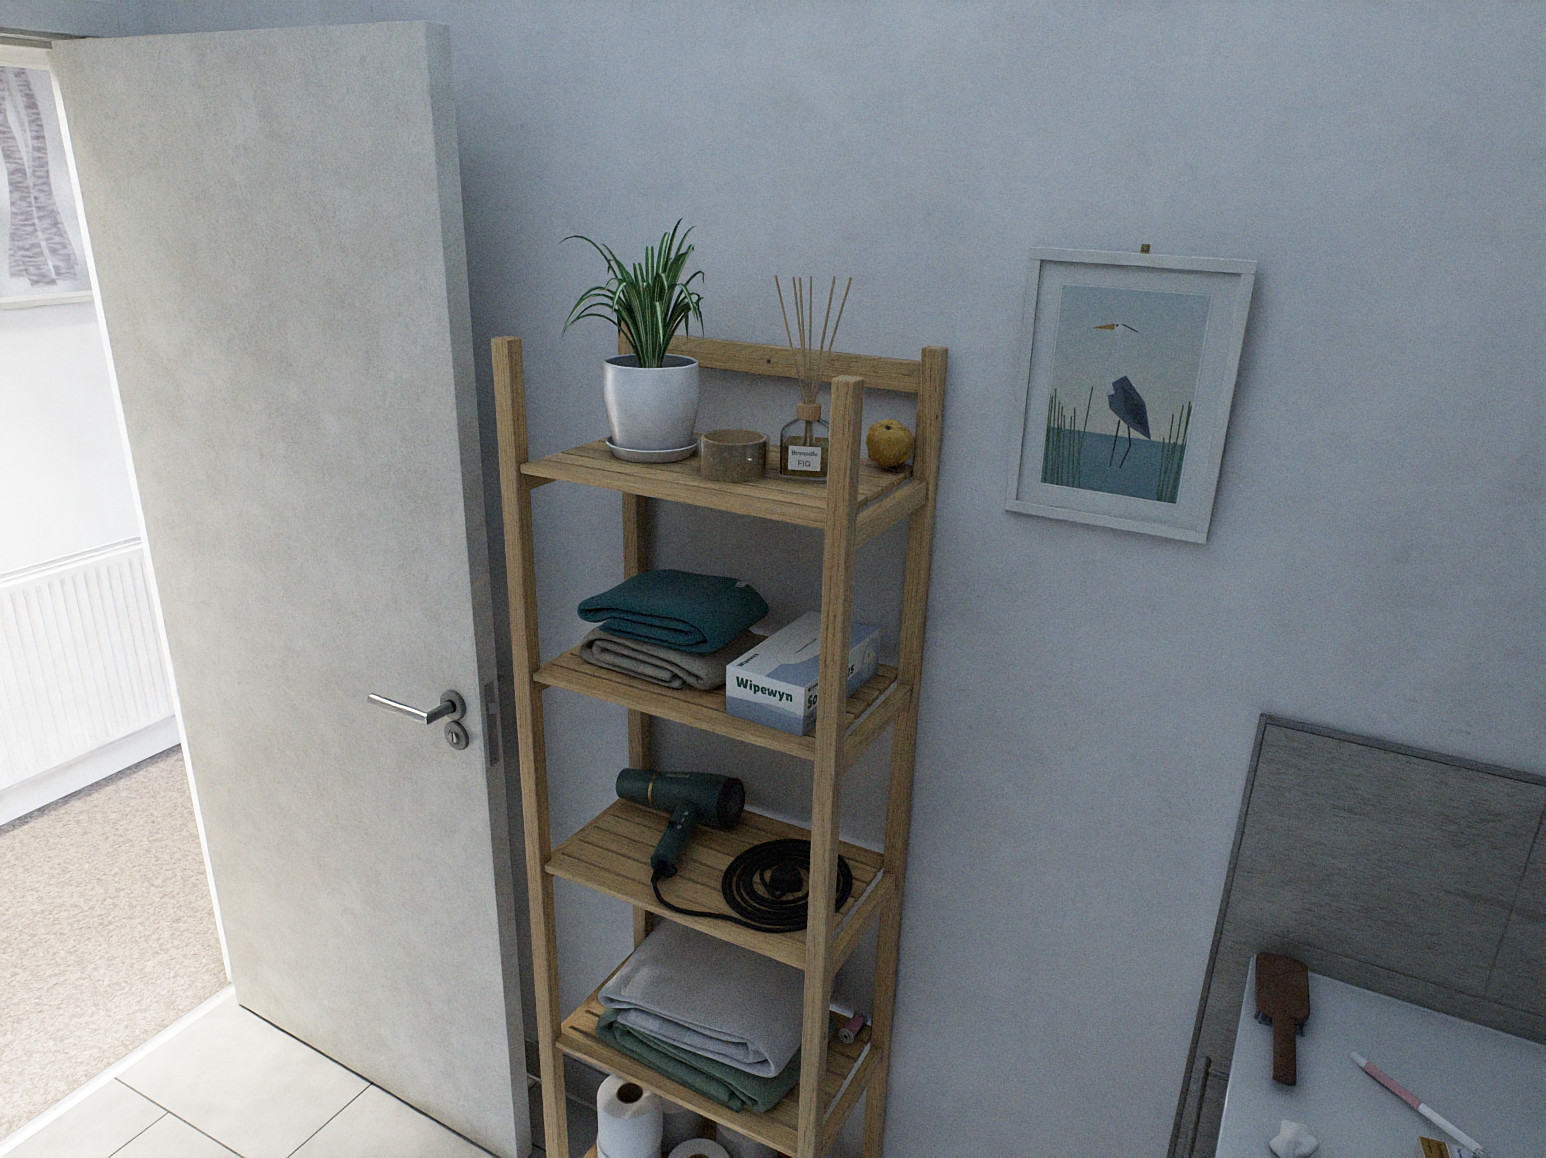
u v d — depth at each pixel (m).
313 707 1.970
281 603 1.922
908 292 1.400
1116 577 1.387
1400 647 1.254
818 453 1.337
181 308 1.810
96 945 2.664
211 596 2.028
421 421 1.602
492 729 1.769
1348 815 1.334
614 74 1.501
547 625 1.890
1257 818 1.389
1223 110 1.172
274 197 1.616
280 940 2.295
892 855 1.642
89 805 3.235
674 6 1.430
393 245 1.523
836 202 1.408
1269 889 1.411
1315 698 1.317
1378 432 1.197
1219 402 1.237
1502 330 1.116
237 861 2.285
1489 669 1.218
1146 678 1.409
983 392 1.394
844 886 1.588
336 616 1.852
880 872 1.713
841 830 1.724
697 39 1.429
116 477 3.248
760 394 1.549
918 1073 1.806
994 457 1.414
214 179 1.671
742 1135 1.883
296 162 1.570
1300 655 1.310
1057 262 1.272
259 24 1.776
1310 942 1.407
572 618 1.857
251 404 1.793
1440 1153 1.133
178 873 2.940
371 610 1.798
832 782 1.317
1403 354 1.163
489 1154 2.133
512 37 1.560
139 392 1.945
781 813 1.772
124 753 3.426
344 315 1.617
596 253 1.606
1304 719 1.331
